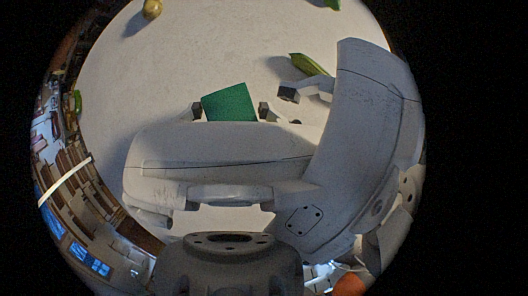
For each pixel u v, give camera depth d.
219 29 0.130
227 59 0.157
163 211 0.066
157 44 0.138
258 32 0.128
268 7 0.093
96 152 0.270
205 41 0.142
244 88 0.116
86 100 0.175
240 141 0.082
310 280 0.517
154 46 0.139
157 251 1.535
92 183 0.996
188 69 0.166
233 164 0.075
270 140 0.082
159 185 0.064
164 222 0.060
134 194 0.059
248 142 0.081
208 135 0.085
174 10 0.098
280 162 0.075
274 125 0.090
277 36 0.127
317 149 0.057
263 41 0.136
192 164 0.075
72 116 0.595
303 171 0.070
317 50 0.124
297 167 0.072
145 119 0.207
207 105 0.124
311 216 0.056
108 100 0.185
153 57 0.151
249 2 0.091
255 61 0.155
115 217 1.359
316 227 0.052
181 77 0.172
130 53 0.137
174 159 0.075
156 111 0.200
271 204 0.075
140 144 0.082
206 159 0.075
